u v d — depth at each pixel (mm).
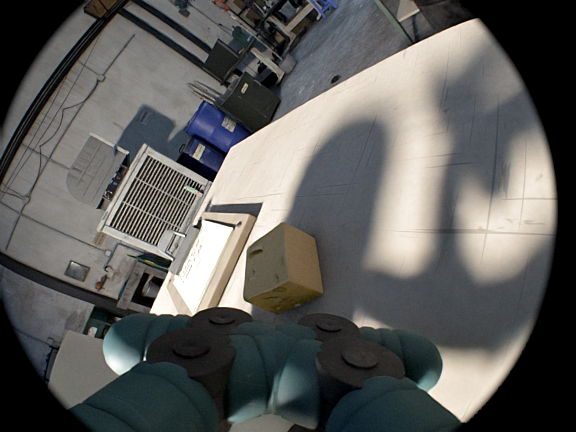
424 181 132
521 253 81
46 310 3557
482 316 84
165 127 4502
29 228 3445
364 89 225
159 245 429
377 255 136
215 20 4894
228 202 397
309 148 259
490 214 97
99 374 90
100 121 3948
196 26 4701
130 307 3803
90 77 3818
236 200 370
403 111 170
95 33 3704
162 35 4315
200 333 53
